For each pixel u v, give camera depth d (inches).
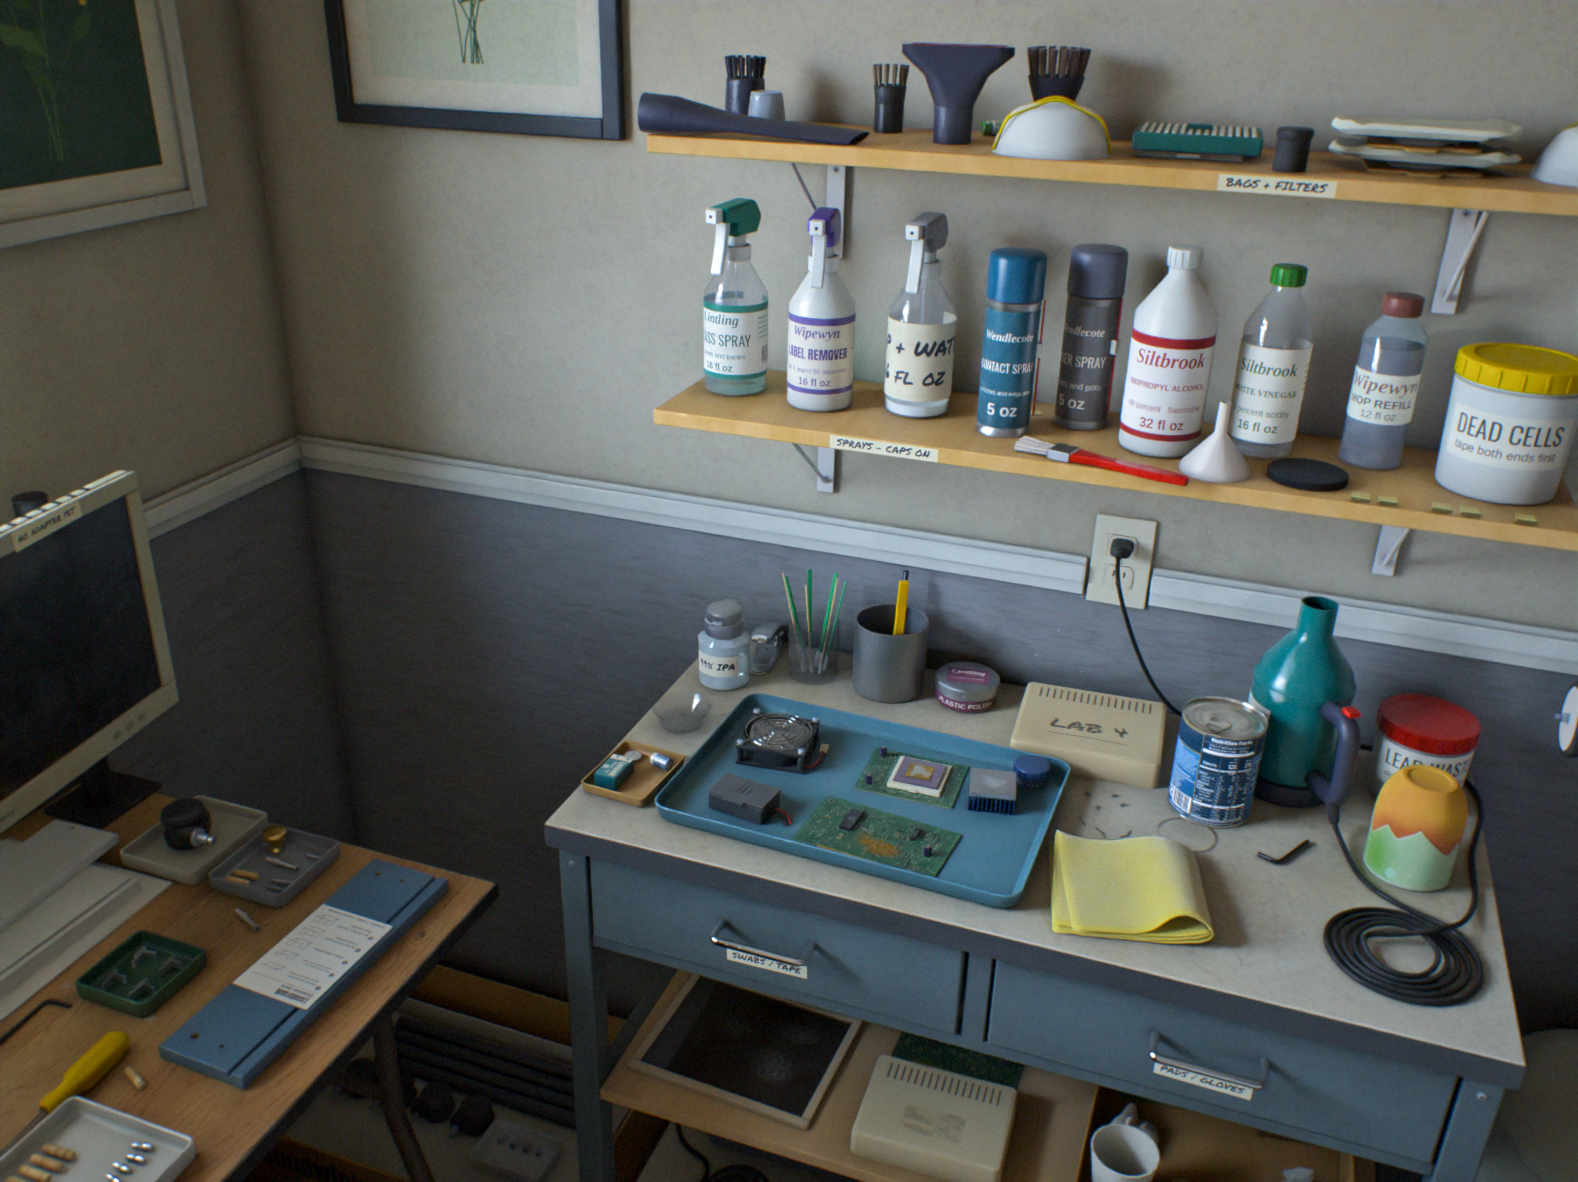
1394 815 52.01
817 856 53.23
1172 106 54.52
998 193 58.31
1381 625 59.30
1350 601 59.64
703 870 53.56
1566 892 61.75
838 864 53.01
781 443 66.82
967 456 54.70
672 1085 62.57
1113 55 54.55
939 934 50.65
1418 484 52.07
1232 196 55.07
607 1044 62.40
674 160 62.92
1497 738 60.05
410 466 74.85
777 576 69.94
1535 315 52.91
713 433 67.94
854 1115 61.15
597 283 66.89
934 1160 57.75
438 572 77.93
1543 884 61.98
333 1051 50.14
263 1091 48.30
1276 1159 59.19
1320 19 51.50
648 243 65.06
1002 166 49.69
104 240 62.46
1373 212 53.48
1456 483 51.00
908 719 63.88
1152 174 47.98
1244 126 53.89
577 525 73.14
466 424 73.09
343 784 87.25
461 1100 83.14
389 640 81.42
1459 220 52.22
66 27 58.33
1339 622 59.91
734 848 54.27
